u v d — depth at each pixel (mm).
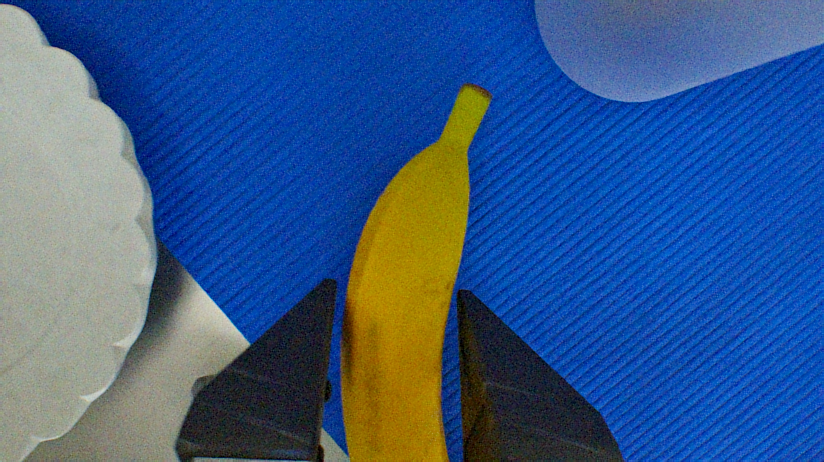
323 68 153
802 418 172
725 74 118
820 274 169
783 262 168
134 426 161
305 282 158
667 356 168
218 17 150
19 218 143
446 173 134
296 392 101
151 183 153
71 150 136
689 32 99
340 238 158
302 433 92
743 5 84
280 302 158
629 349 167
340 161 156
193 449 88
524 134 159
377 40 154
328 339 120
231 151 154
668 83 127
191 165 153
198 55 151
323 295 136
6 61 131
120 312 136
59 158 138
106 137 132
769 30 88
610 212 163
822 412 173
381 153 157
